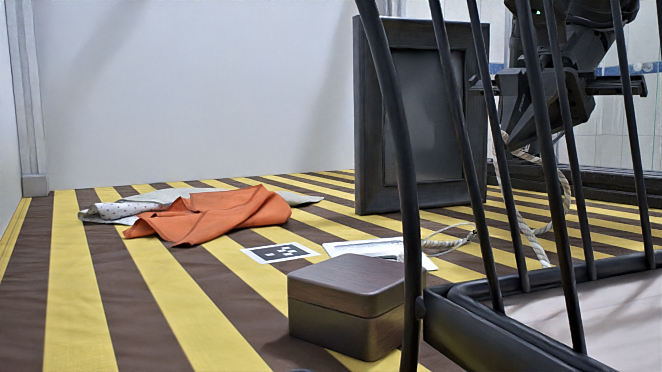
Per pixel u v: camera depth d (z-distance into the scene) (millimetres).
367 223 595
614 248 463
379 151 645
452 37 667
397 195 661
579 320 109
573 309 109
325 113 1193
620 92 446
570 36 488
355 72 626
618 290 168
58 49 929
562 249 107
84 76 953
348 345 260
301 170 1180
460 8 2266
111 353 271
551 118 487
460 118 129
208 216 569
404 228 153
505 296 165
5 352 275
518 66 511
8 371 254
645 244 179
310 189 895
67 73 939
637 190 179
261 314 322
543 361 110
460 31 668
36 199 840
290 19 1129
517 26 795
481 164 704
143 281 393
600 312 149
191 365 256
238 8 1073
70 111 948
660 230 531
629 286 171
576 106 473
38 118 891
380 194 652
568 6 461
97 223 627
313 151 1189
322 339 271
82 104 956
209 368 253
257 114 1117
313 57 1164
